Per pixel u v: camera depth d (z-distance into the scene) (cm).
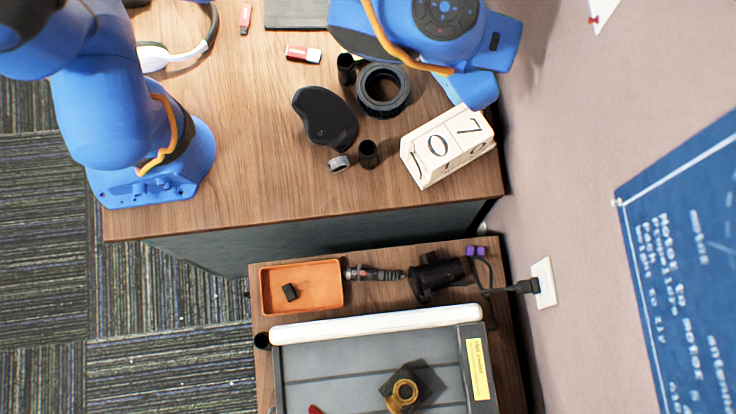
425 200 121.6
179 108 110.7
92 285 194.9
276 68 127.7
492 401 106.5
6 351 191.8
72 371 190.1
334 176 123.0
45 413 188.1
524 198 113.9
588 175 81.0
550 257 102.1
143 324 192.2
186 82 127.6
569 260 92.7
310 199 122.3
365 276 129.0
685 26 55.2
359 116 125.3
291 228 134.5
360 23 76.6
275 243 148.5
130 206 122.3
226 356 189.7
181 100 126.9
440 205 129.1
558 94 89.1
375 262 131.6
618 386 80.3
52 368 190.4
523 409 125.3
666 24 58.2
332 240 152.9
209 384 188.2
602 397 86.6
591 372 89.7
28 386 189.7
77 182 201.3
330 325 109.6
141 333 191.7
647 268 66.9
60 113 87.1
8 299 194.7
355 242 158.9
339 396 110.4
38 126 205.2
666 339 64.8
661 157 61.2
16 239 198.2
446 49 74.8
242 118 125.8
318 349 112.0
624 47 67.0
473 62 86.1
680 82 56.8
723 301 53.9
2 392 189.6
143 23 130.2
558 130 90.7
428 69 80.7
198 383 188.4
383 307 129.7
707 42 52.3
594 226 81.0
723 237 52.7
